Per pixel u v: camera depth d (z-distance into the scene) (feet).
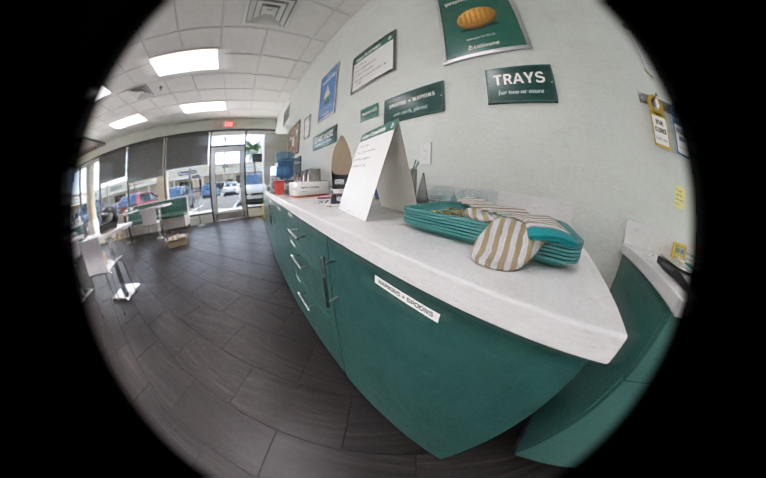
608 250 0.970
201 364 1.599
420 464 0.846
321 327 2.516
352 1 2.899
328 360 2.732
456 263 0.716
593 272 0.477
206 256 5.962
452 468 0.685
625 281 0.610
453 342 0.714
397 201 1.915
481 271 0.637
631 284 0.494
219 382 1.475
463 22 1.603
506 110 1.733
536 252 0.592
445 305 0.738
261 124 13.410
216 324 2.776
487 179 2.156
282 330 3.278
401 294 0.952
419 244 0.941
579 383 0.586
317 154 6.318
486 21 1.338
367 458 0.971
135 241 4.809
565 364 0.301
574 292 0.394
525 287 0.494
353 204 1.673
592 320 0.242
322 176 6.128
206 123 9.618
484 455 0.749
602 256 1.036
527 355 0.437
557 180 1.446
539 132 1.490
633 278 0.486
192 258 5.461
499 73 1.590
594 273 0.467
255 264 6.113
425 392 0.892
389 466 0.846
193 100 5.829
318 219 1.521
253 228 10.973
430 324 0.816
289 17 3.063
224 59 3.958
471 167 2.303
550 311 0.350
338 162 2.252
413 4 2.082
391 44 2.818
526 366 0.430
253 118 12.608
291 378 2.165
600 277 0.420
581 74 0.762
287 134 10.261
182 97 4.812
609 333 0.167
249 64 5.172
